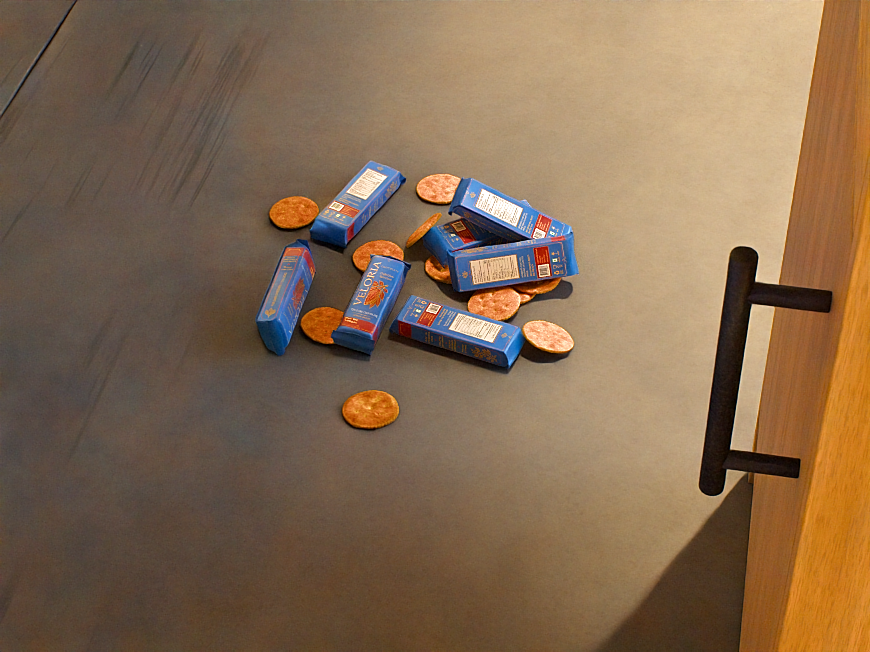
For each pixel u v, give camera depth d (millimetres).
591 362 1563
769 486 1081
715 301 1623
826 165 910
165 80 1889
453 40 1944
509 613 1356
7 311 1616
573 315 1609
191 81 1887
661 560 1395
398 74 1896
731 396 791
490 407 1522
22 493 1450
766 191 1743
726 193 1741
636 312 1612
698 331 1593
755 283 754
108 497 1446
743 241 1686
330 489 1452
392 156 1788
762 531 1097
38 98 1865
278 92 1872
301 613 1357
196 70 1903
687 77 1890
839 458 728
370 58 1919
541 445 1488
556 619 1352
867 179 643
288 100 1861
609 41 1942
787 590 794
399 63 1911
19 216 1718
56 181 1759
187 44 1940
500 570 1388
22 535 1416
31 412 1519
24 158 1787
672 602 1364
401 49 1931
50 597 1369
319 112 1845
